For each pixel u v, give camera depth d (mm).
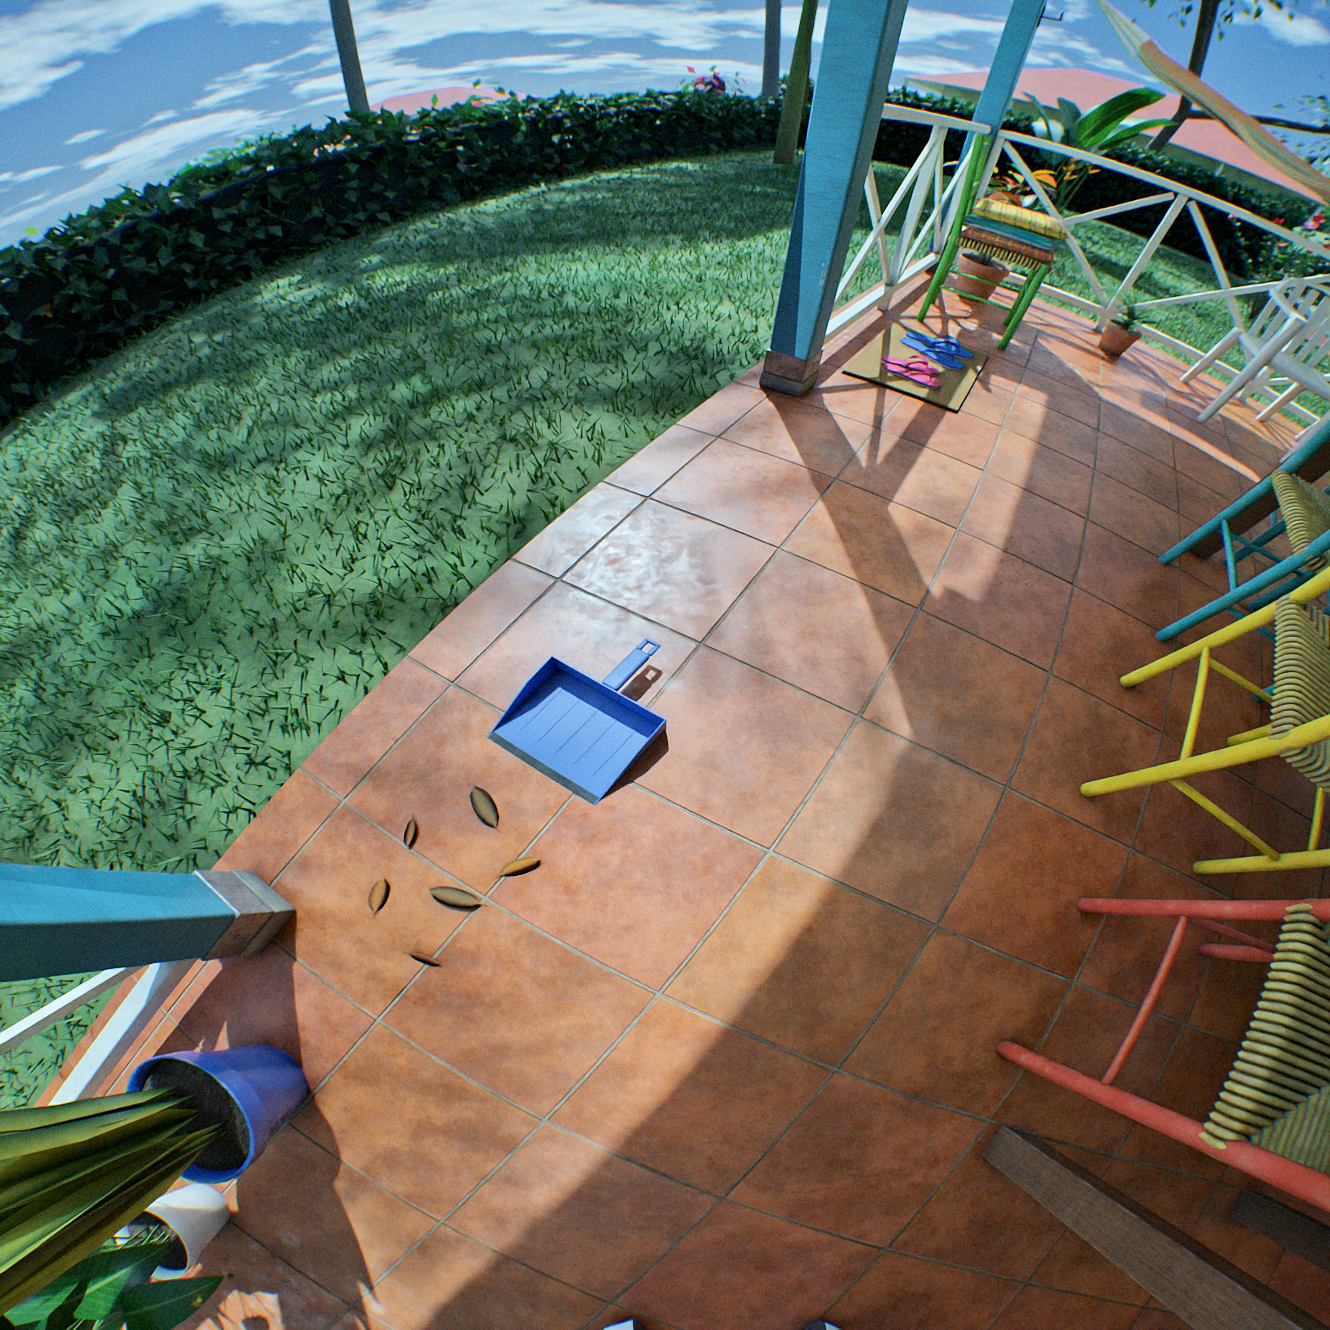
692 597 1083
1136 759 898
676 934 775
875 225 1207
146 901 502
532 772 910
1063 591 1104
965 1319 361
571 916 789
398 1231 477
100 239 1664
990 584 1108
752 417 1386
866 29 457
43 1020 392
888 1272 434
